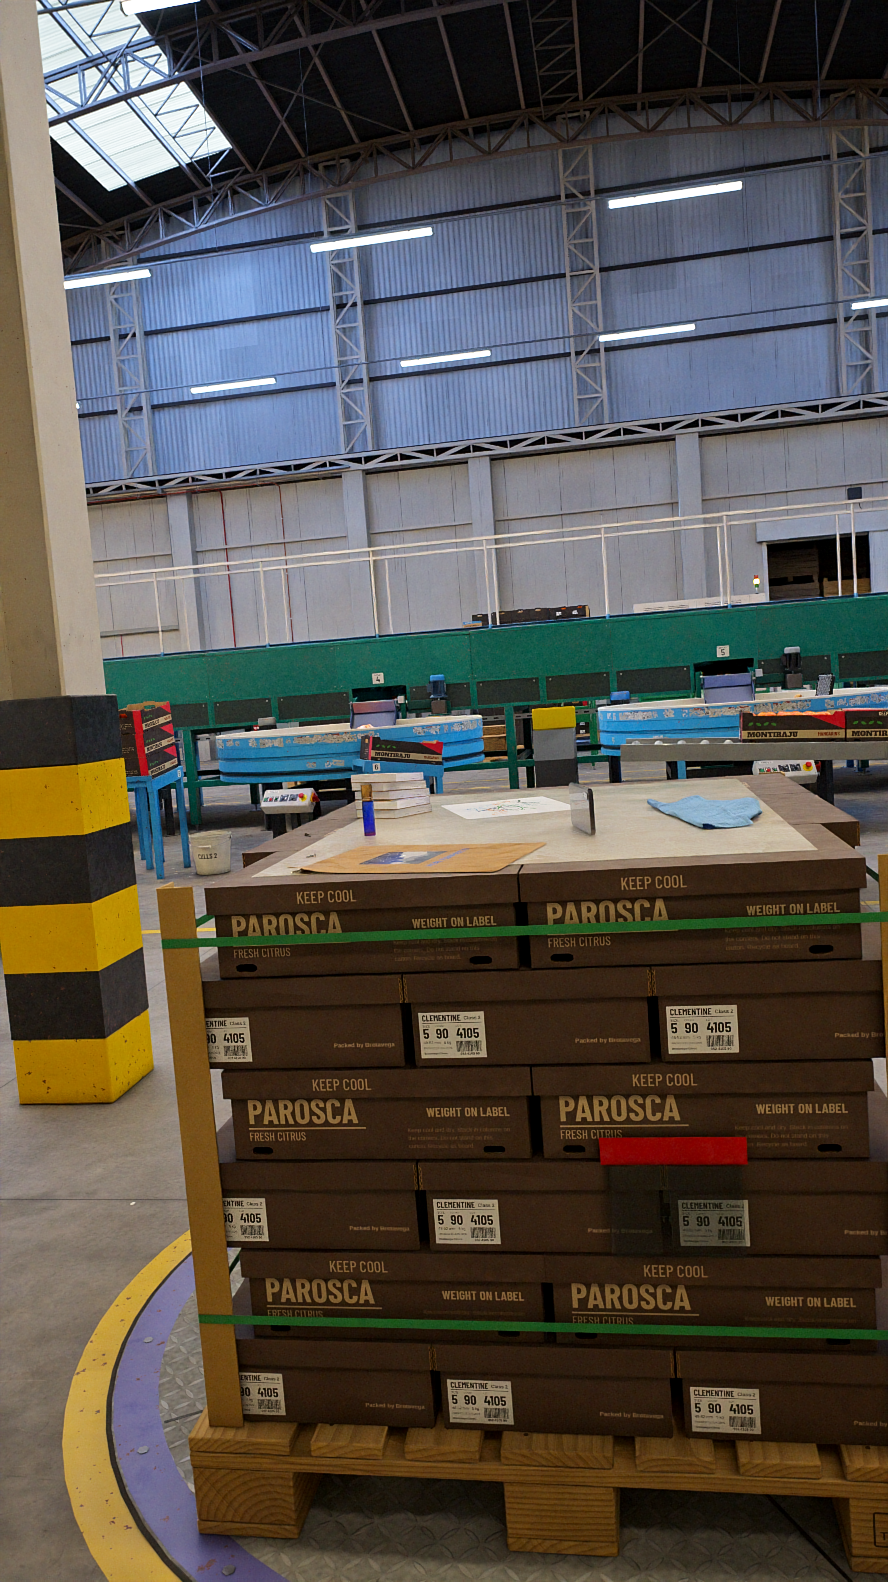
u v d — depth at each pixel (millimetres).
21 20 3139
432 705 9653
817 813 1721
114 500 24445
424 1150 1439
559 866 1406
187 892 1446
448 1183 1431
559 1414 1444
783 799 1936
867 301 16675
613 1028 1382
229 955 1458
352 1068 1446
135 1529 1537
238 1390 1504
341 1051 1445
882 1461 1355
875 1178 1341
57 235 3273
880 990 1325
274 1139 1472
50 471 3148
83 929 3196
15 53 3095
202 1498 1504
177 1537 1511
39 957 3228
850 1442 1385
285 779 7828
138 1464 1664
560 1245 1421
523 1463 1424
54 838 3183
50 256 3223
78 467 3316
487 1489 1558
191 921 1449
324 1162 1458
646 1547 1432
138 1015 3442
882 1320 1435
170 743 7868
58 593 3151
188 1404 1799
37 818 3186
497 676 9686
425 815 2106
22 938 3231
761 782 2252
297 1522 1494
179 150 21699
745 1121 1367
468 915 1400
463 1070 1414
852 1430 1383
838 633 9186
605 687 9546
